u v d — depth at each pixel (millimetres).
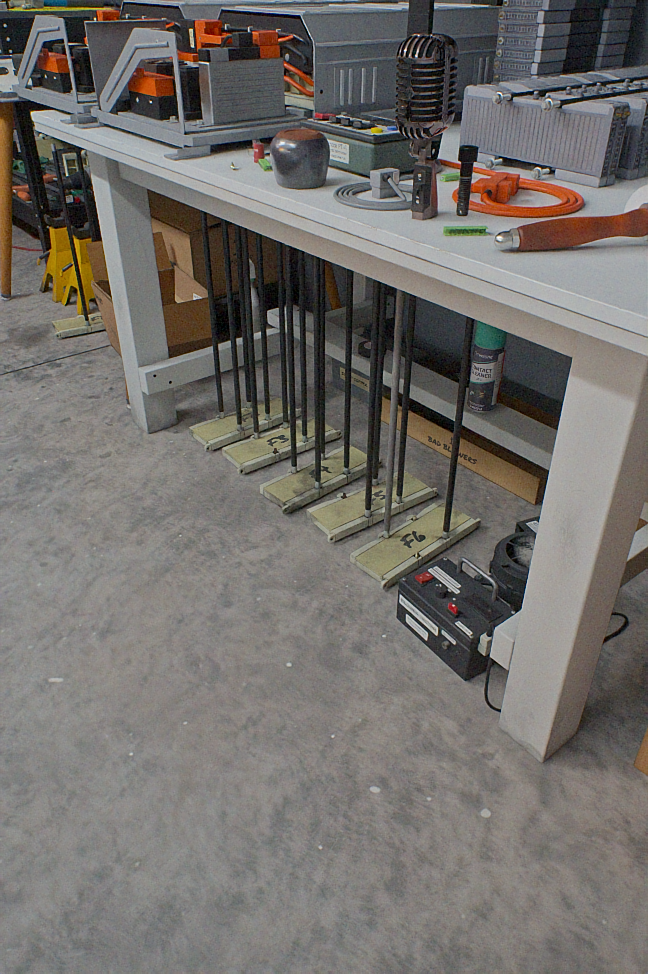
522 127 1132
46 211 2789
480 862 1038
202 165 1185
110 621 1416
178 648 1360
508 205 959
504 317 943
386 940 954
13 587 1492
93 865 1031
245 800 1112
